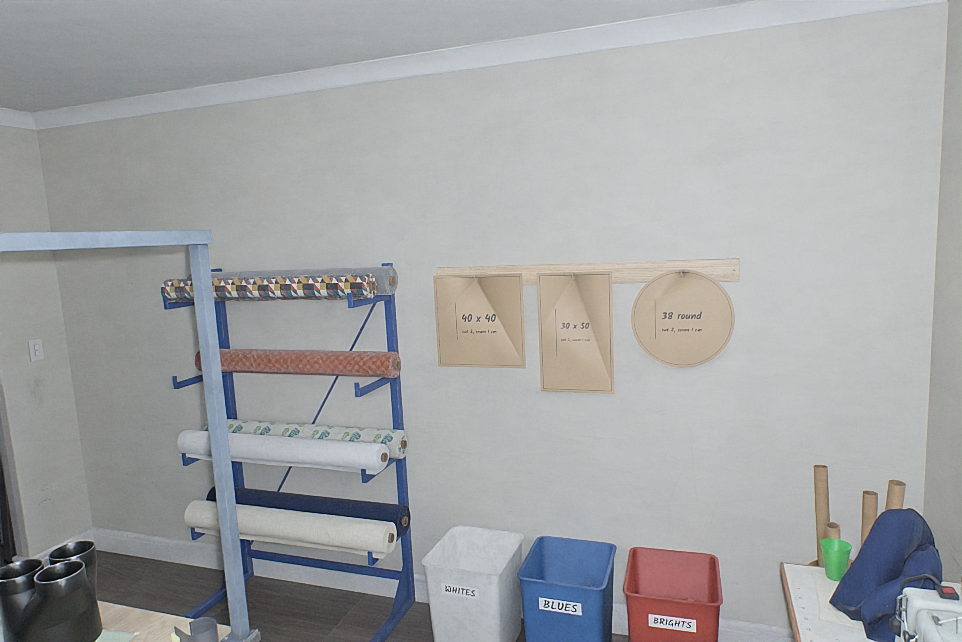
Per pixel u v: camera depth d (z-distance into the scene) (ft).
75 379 12.443
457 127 9.147
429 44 8.557
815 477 7.881
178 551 12.139
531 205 8.959
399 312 9.893
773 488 8.448
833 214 7.748
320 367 9.771
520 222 9.048
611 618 8.973
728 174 8.067
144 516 12.374
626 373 8.867
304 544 9.744
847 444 8.074
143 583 11.497
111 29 7.395
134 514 12.456
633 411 8.913
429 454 10.089
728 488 8.640
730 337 8.132
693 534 8.890
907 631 4.490
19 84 9.567
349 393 10.413
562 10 7.484
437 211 9.438
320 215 10.101
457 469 9.963
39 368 11.868
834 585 6.077
